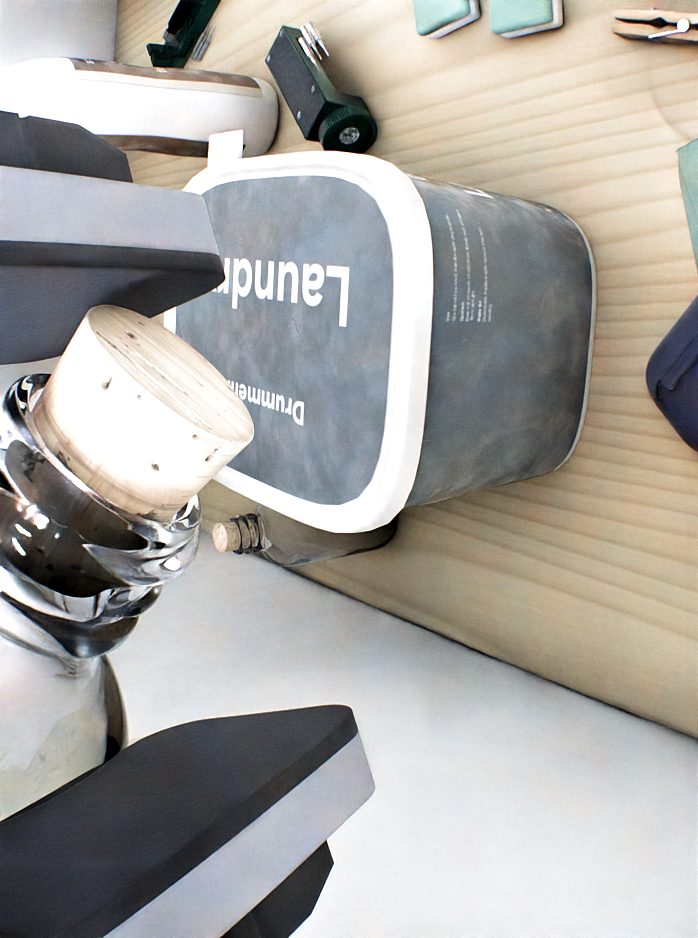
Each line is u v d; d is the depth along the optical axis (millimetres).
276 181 369
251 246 389
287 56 504
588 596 403
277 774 60
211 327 424
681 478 357
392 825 309
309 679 439
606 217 373
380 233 319
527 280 350
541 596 426
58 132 62
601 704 407
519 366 356
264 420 393
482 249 333
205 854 52
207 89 528
